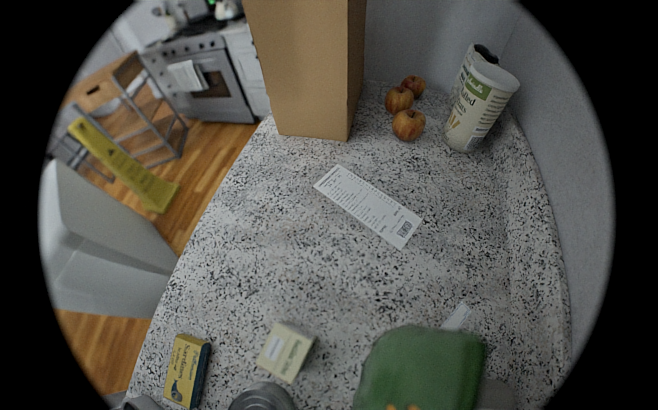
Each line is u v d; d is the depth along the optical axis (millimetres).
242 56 1301
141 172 1261
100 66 2262
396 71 545
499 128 382
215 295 306
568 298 175
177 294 307
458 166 403
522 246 271
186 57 1305
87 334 1015
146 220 1382
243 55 1292
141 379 236
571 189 202
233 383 242
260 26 263
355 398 204
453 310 274
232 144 1818
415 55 485
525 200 282
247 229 360
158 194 1433
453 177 390
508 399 156
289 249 338
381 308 285
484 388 171
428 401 104
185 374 228
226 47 1240
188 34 1167
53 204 502
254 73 1431
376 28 450
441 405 95
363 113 501
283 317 287
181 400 209
